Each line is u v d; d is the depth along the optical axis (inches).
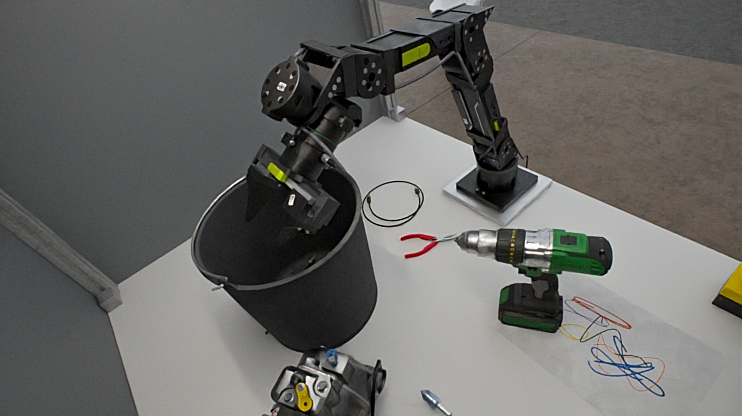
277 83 16.85
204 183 39.69
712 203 65.85
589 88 97.23
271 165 19.09
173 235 40.15
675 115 83.59
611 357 24.77
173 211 38.94
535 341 26.45
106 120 31.66
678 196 68.29
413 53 19.83
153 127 34.17
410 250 34.31
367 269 27.39
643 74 96.85
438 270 32.20
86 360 27.09
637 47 106.54
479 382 25.30
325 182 29.47
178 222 39.84
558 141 85.22
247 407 27.21
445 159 42.38
